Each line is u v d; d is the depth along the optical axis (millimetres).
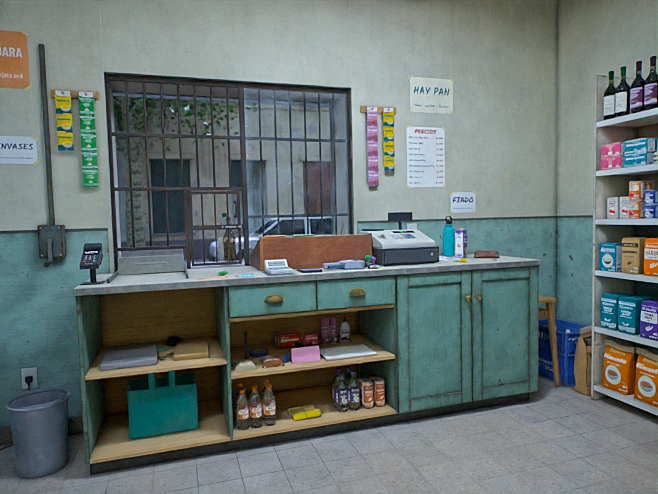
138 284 2222
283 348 2869
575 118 3484
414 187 3302
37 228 2607
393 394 2724
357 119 3147
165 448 2326
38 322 2631
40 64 2555
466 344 2806
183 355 2420
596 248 2970
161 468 2320
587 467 2235
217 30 2844
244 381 2985
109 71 2676
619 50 3121
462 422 2752
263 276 2412
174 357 2408
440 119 3337
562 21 3561
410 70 3247
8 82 2528
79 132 2646
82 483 2203
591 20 3317
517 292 2909
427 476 2191
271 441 2541
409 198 3295
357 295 2545
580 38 3412
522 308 2927
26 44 2545
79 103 2605
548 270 3696
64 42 2600
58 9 2583
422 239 2882
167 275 2563
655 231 2939
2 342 2583
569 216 3575
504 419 2778
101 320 2712
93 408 2372
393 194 3256
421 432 2637
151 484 2181
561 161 3627
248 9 2893
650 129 2942
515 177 3557
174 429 2486
